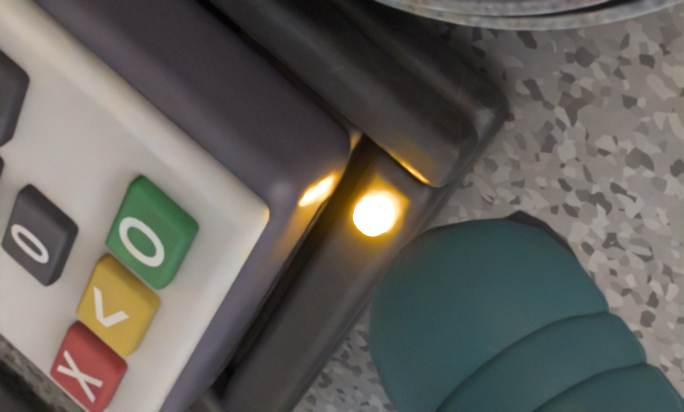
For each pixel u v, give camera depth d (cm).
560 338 9.5
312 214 21.6
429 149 20.2
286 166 20.3
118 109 20.2
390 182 21.0
